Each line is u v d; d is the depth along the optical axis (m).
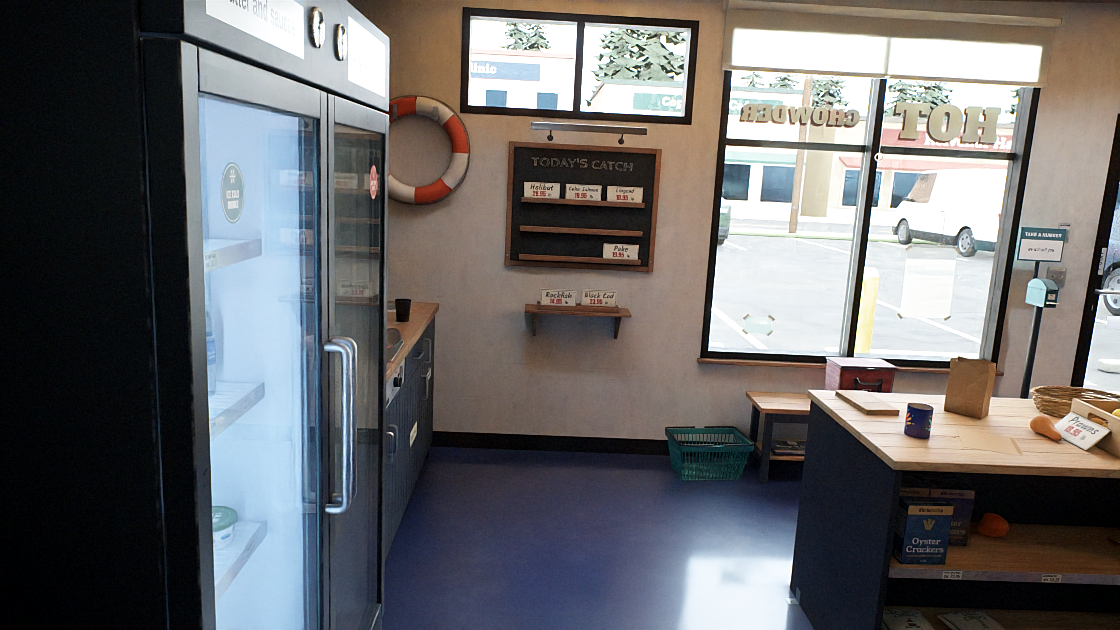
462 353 4.577
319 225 1.501
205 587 1.025
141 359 0.948
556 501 3.993
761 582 3.291
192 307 0.949
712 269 4.518
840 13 4.233
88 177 0.907
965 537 2.603
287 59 1.257
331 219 1.575
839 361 4.379
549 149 4.358
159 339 0.947
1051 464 2.388
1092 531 2.776
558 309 4.362
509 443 4.685
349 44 1.651
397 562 3.304
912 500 2.464
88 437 0.964
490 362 4.591
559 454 4.655
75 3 0.872
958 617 2.700
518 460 4.526
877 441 2.521
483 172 4.388
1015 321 4.628
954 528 2.596
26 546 0.989
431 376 4.312
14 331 0.938
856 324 4.602
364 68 1.800
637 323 4.571
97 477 0.974
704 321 4.573
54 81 0.887
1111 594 2.874
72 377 0.950
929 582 2.845
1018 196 4.486
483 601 3.041
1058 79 4.376
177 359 0.952
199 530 0.998
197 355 0.969
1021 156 4.455
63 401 0.955
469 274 4.492
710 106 4.354
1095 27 4.329
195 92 0.931
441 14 4.227
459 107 4.320
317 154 1.476
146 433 0.965
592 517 3.829
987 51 4.325
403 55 4.261
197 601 1.012
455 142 4.262
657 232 4.476
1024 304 4.611
